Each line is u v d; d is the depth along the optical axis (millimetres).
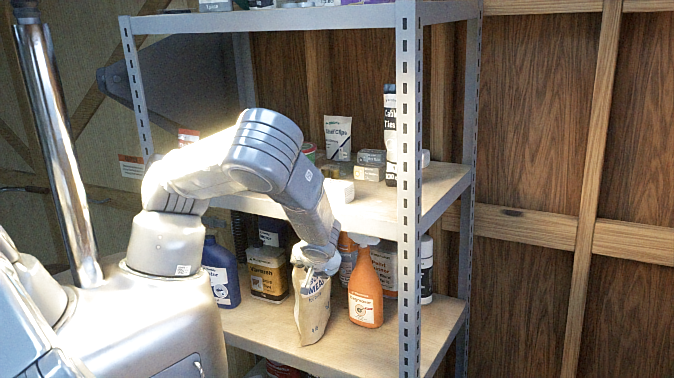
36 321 602
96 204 2377
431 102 1421
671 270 1334
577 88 1311
